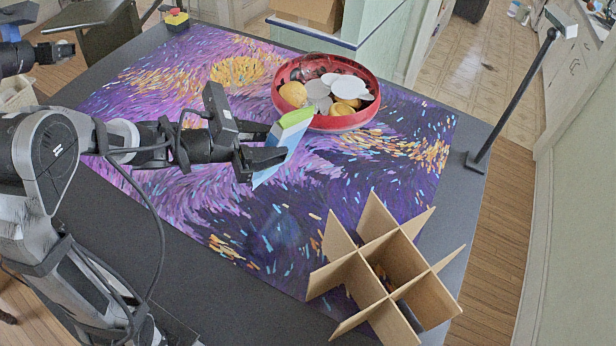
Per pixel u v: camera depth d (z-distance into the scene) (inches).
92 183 27.73
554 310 44.89
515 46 124.63
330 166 30.82
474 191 30.45
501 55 116.81
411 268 20.91
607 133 49.01
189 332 19.35
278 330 21.69
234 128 16.82
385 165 31.40
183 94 35.88
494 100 96.35
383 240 20.70
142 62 39.70
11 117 7.45
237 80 37.92
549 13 19.29
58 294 9.83
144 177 28.49
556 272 50.05
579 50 73.44
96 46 68.15
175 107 34.46
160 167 17.72
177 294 22.53
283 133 20.39
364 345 21.40
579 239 47.02
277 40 52.11
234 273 24.01
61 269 9.43
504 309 55.71
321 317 22.49
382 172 30.85
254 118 34.06
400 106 37.08
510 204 71.36
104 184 27.79
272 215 27.20
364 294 20.99
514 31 135.49
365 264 19.01
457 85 98.95
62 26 47.50
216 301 22.55
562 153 67.74
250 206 27.56
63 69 93.21
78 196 26.71
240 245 25.32
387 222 21.69
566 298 43.14
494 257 62.63
